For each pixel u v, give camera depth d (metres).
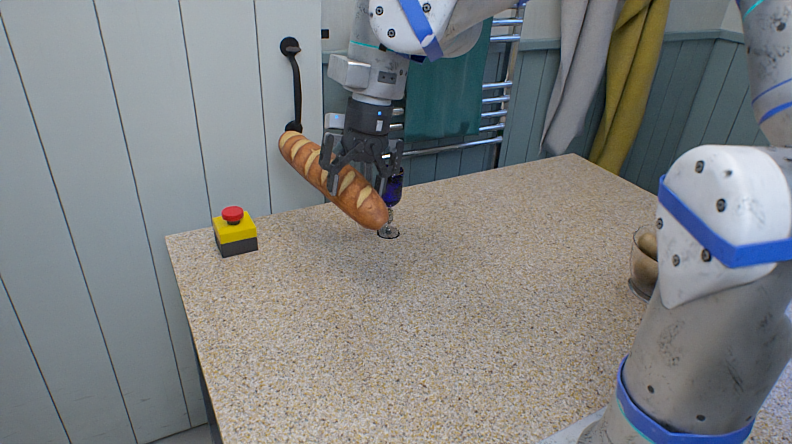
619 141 1.798
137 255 1.154
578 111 1.613
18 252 1.035
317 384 0.728
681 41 1.859
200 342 0.783
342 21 1.261
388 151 1.497
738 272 0.397
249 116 1.120
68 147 0.986
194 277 0.917
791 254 0.383
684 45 1.876
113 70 0.959
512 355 0.799
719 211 0.395
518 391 0.738
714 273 0.405
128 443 1.399
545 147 1.710
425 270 0.976
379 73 0.770
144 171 1.073
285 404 0.695
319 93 1.170
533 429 0.684
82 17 0.899
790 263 0.390
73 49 0.915
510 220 1.158
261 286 0.906
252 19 1.029
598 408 0.721
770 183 0.383
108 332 1.212
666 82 1.931
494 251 1.046
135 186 1.082
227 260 0.966
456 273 0.974
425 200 1.215
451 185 1.291
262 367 0.748
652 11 1.601
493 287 0.943
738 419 0.481
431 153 1.429
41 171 0.985
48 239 1.050
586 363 0.793
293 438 0.652
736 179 0.386
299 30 1.082
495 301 0.909
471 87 1.373
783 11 0.456
